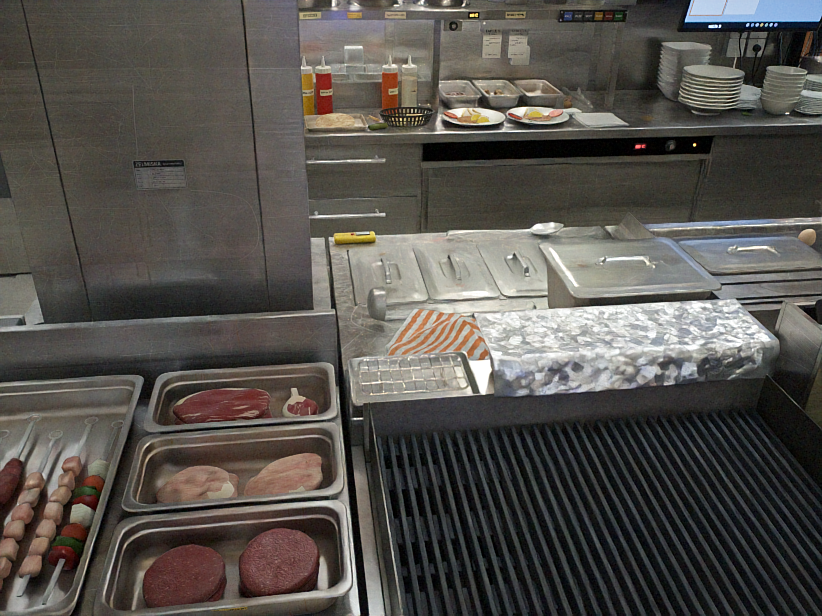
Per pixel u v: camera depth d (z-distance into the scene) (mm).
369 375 1381
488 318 1425
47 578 1044
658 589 1045
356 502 1229
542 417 1351
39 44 1208
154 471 1214
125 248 1395
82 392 1362
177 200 1364
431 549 1112
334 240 2054
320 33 3455
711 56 3771
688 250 1812
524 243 2063
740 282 1669
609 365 1326
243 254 1434
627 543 1137
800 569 1080
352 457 1311
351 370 1430
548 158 3187
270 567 1010
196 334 1396
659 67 3642
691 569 1075
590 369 1321
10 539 1068
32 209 1335
